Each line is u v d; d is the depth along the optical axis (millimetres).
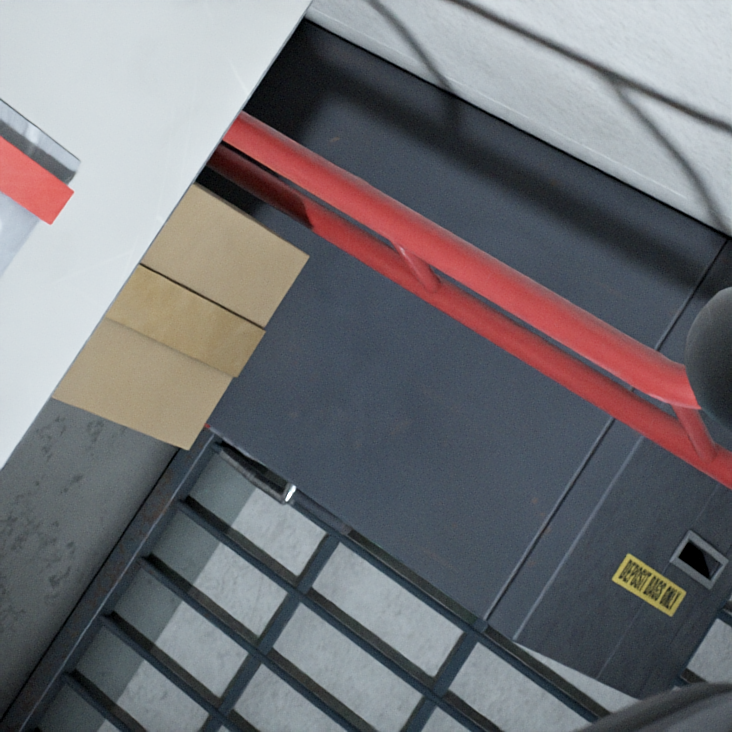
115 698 2479
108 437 2418
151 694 2459
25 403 850
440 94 1928
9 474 2303
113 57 795
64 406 2325
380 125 1947
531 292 1162
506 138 1875
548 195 1831
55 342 847
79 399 1481
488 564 1718
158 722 2440
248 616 2439
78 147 803
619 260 1772
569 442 1727
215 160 1750
